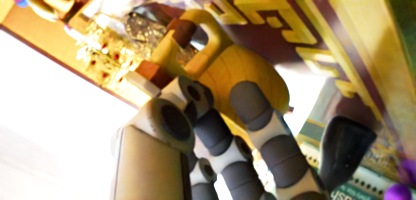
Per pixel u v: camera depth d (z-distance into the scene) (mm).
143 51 333
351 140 226
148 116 104
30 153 3688
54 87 3687
